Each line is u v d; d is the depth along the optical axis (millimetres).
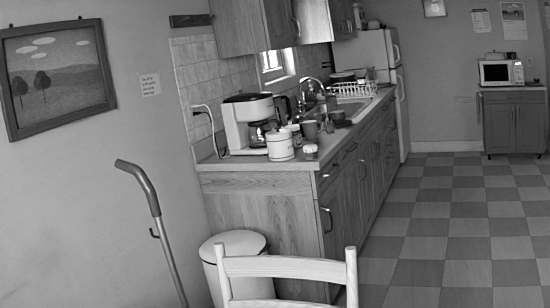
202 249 1788
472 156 4102
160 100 1815
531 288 1848
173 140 1898
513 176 3374
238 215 2035
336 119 2317
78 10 1363
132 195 1650
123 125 1610
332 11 3102
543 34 3454
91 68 1438
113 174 1557
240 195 1989
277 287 2092
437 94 4252
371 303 2117
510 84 3513
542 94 3361
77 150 1394
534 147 3562
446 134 4351
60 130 1323
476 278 2099
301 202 1862
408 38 4181
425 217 2985
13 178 1141
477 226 2674
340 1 3315
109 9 1508
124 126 1615
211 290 1802
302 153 1916
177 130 1925
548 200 2762
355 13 3765
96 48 1452
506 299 1836
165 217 1833
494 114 3667
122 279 1567
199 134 2069
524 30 3568
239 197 1996
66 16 1314
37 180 1230
